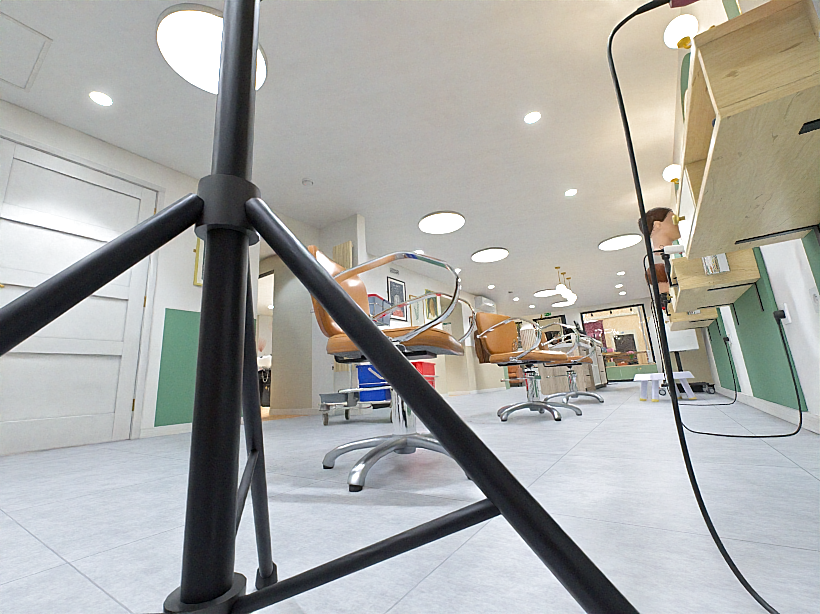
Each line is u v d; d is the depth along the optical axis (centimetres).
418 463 128.3
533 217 463.3
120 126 268.1
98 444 245.3
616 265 693.6
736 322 224.5
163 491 110.3
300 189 366.8
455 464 123.3
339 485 105.4
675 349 385.2
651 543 58.6
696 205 89.9
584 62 237.0
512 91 257.6
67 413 238.6
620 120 293.9
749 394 241.5
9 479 142.5
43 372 232.8
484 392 811.5
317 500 92.3
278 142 295.8
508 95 261.0
